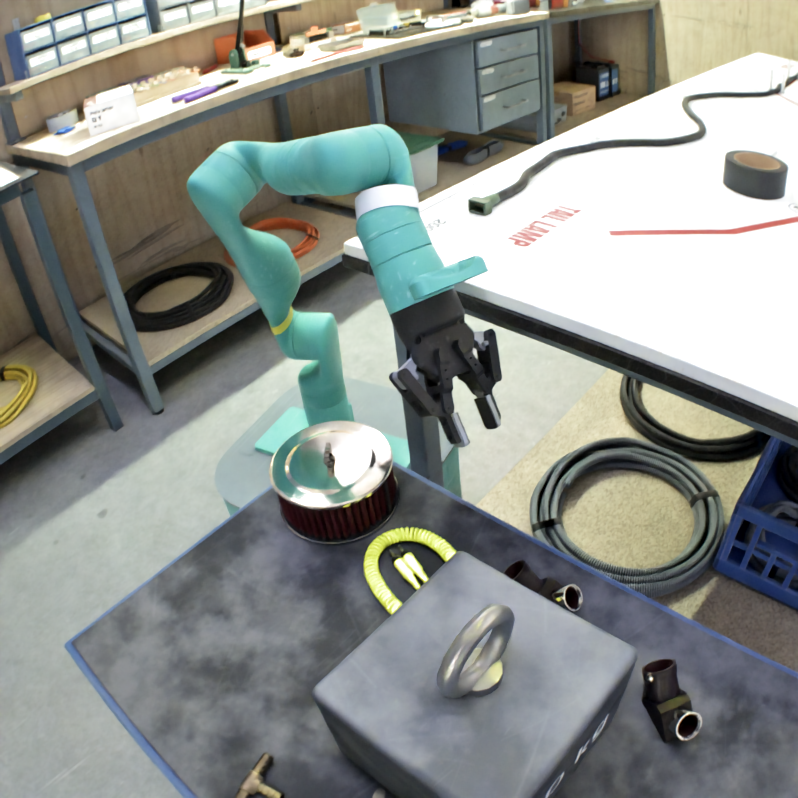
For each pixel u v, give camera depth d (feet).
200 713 2.235
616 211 2.965
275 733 2.162
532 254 2.677
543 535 4.190
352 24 8.552
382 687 1.781
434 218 3.043
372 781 1.993
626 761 1.935
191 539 5.519
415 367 2.273
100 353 8.106
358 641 2.460
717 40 11.720
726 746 1.897
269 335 7.959
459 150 10.852
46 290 7.426
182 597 2.681
